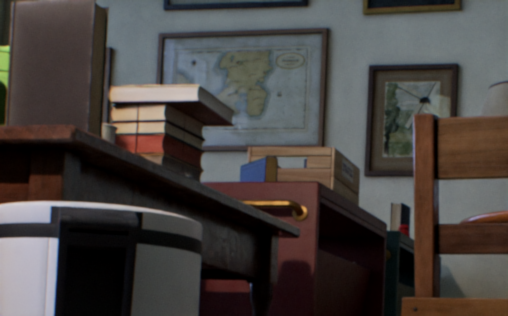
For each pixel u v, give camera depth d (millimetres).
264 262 3017
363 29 5651
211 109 2603
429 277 2033
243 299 3478
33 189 1983
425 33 5577
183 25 5872
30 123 2108
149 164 2198
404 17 5607
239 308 3479
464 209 5474
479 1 5527
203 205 2575
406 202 5541
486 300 1934
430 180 2022
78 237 1516
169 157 2569
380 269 4270
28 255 1594
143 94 2554
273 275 3036
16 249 1602
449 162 2021
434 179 2027
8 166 2011
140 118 2569
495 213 2546
